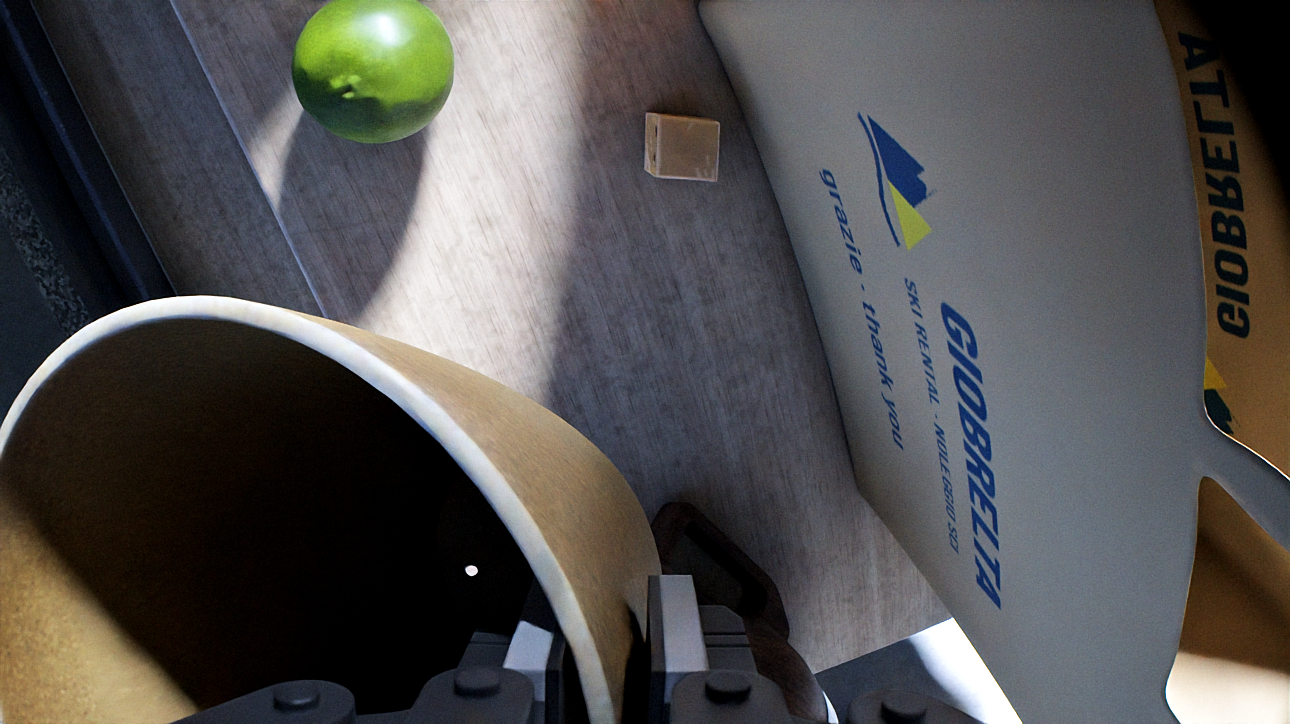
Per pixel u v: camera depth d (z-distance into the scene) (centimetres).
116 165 75.2
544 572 10.0
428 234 40.2
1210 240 20.9
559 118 36.8
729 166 37.2
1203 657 23.0
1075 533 19.2
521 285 41.2
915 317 26.8
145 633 21.1
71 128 69.1
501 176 38.5
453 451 10.4
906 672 92.7
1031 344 18.5
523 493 10.4
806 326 41.0
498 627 11.6
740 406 43.7
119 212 74.4
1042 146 13.7
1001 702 80.6
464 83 36.3
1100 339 14.6
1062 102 12.0
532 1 34.0
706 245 39.4
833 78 23.6
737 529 47.5
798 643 51.7
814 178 30.8
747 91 33.4
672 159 34.9
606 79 35.7
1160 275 11.2
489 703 8.3
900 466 35.7
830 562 48.4
